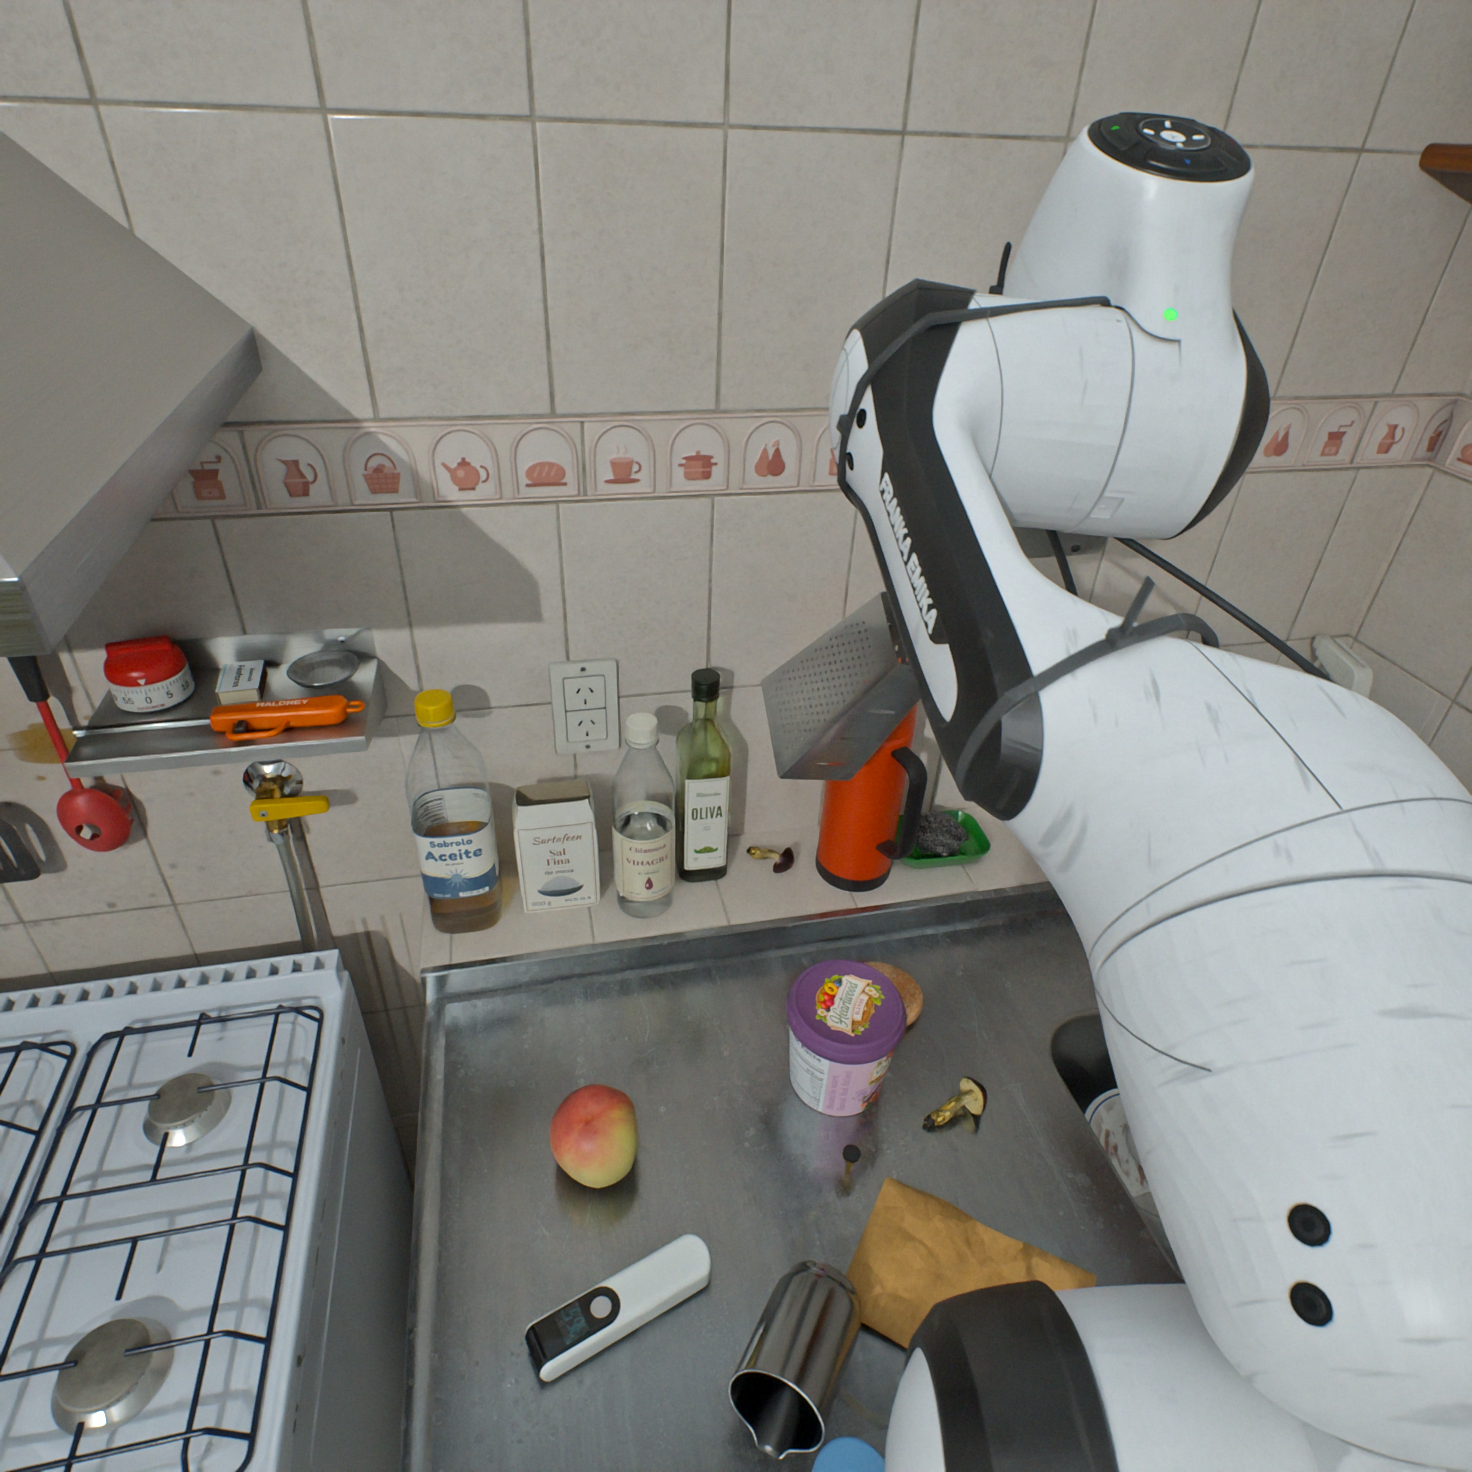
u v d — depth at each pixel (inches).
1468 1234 7.15
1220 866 9.33
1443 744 43.79
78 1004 38.17
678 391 33.99
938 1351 10.03
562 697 39.84
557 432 33.87
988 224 33.10
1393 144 34.65
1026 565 12.26
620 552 36.99
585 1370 28.37
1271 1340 7.84
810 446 36.26
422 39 26.86
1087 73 31.11
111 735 32.17
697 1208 32.64
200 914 42.33
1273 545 43.96
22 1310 29.11
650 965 41.37
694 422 34.68
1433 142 34.94
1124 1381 9.26
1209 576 44.21
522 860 40.05
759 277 32.43
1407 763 9.60
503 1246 31.33
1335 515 43.77
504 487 34.56
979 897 43.78
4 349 18.61
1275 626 46.87
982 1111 35.43
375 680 36.11
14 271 21.07
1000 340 14.73
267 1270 31.38
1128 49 30.97
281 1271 31.23
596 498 35.50
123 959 42.79
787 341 33.84
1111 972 10.21
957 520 12.80
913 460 13.69
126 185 27.25
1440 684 43.66
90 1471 26.71
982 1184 33.75
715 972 41.50
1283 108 33.09
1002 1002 40.69
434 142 28.28
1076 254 16.14
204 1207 33.07
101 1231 32.25
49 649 15.27
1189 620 11.15
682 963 41.70
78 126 26.28
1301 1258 7.67
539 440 33.89
